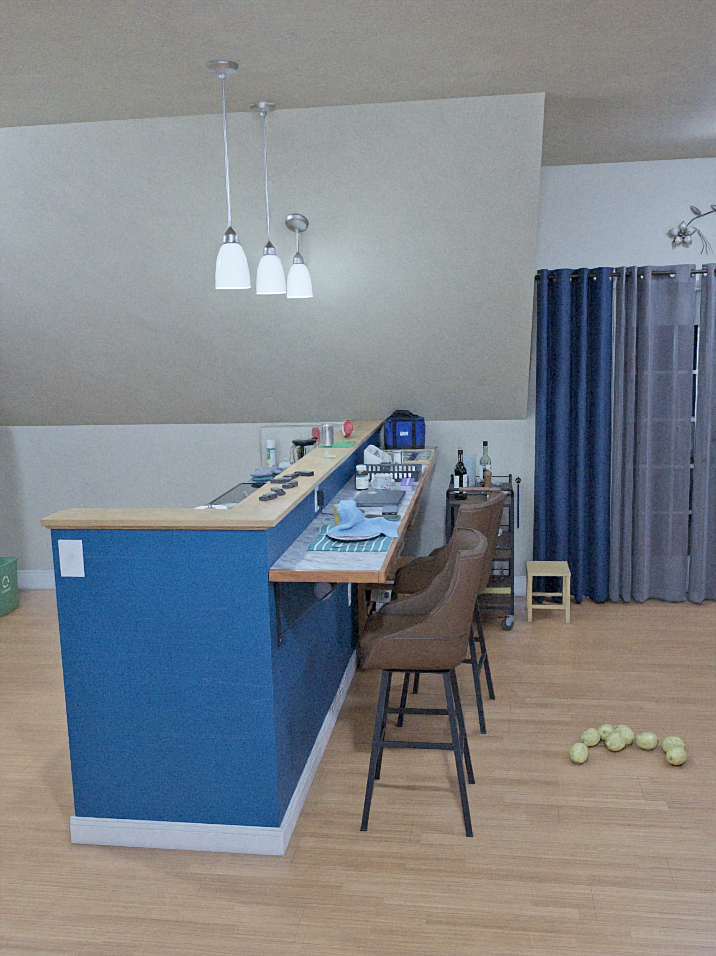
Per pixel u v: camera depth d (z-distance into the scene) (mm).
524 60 3384
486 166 4223
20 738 4222
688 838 3257
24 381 6029
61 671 5049
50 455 6530
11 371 5940
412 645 3218
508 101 3914
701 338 5650
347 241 4705
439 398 5857
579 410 5757
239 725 3176
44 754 4054
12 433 6545
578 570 5923
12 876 3145
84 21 2826
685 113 4340
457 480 5426
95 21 2829
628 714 4293
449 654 3221
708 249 5654
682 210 5638
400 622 3456
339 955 2703
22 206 4655
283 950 2731
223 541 3069
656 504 5898
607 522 5909
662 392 5762
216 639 3134
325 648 4126
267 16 2828
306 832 3367
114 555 3136
